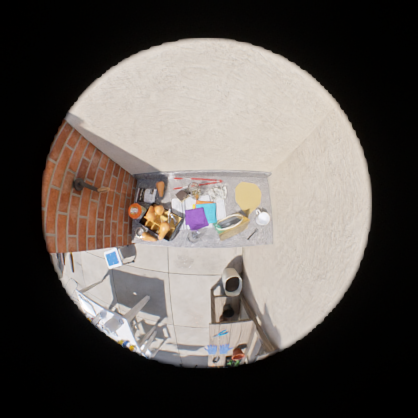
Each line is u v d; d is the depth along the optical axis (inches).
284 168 25.40
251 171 32.10
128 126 14.84
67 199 11.57
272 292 26.11
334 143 9.62
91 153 16.33
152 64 5.99
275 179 30.39
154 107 12.39
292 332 11.28
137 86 8.40
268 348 12.91
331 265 10.15
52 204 8.14
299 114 11.44
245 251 57.57
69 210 12.02
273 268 28.70
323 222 13.63
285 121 13.72
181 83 9.31
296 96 8.66
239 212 32.88
